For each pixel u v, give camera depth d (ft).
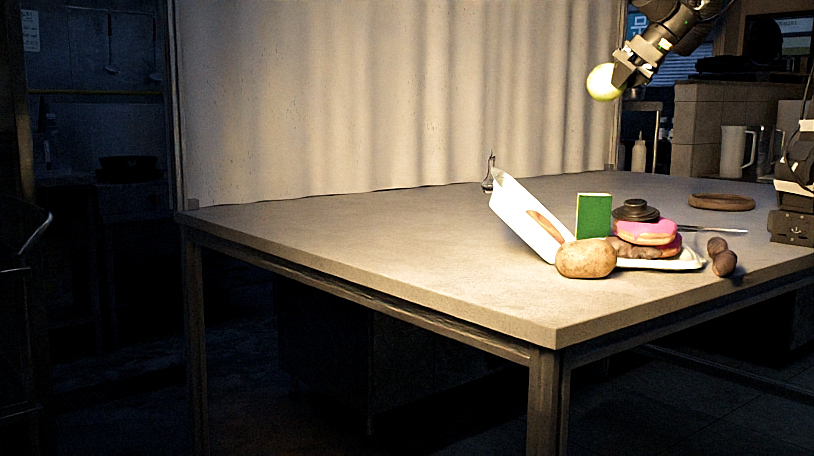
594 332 3.224
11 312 6.687
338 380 8.611
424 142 7.938
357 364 8.277
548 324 3.102
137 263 13.747
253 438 8.558
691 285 3.780
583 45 9.310
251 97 6.471
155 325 12.741
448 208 6.356
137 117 13.193
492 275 3.955
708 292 3.835
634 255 4.161
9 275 5.058
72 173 10.988
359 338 8.190
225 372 10.596
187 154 6.158
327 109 7.047
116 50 12.947
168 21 5.773
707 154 11.597
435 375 8.813
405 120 7.664
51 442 7.090
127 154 13.171
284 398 9.698
